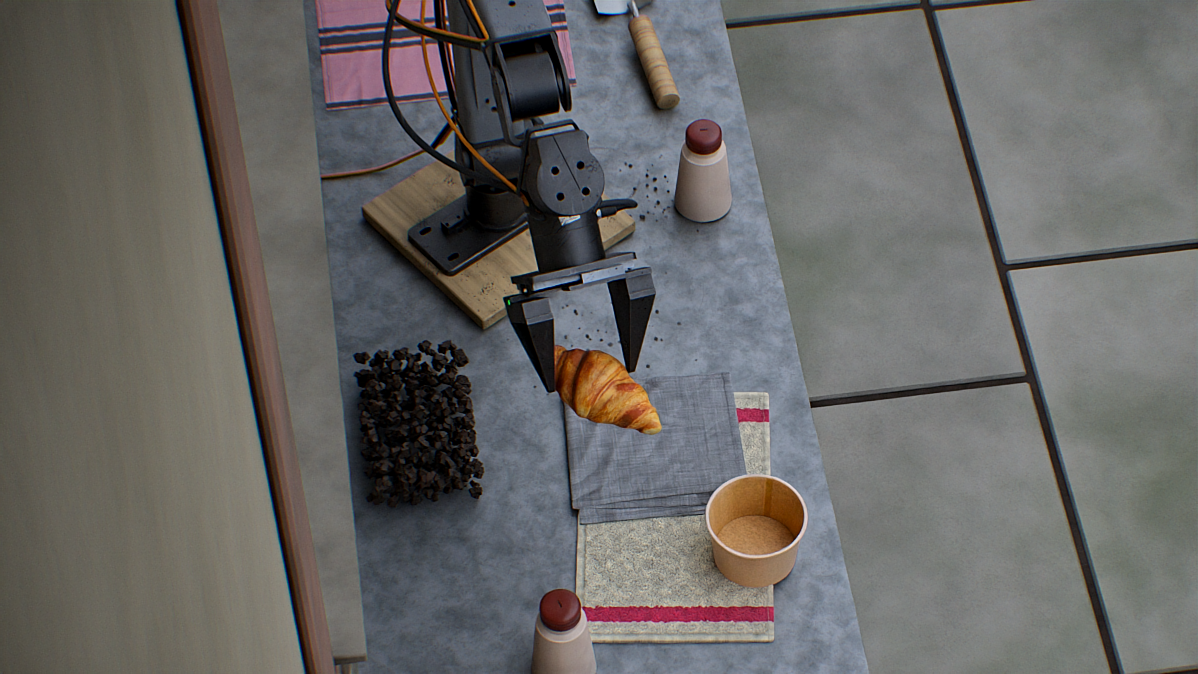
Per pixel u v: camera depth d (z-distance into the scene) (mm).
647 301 2542
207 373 1496
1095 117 4294
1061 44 4387
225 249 1757
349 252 2980
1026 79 4341
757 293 2953
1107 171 4228
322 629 2247
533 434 2838
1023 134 4271
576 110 3107
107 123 1118
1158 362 4010
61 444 859
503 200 2930
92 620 884
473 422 2826
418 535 2762
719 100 3119
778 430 2846
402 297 2943
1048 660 3706
